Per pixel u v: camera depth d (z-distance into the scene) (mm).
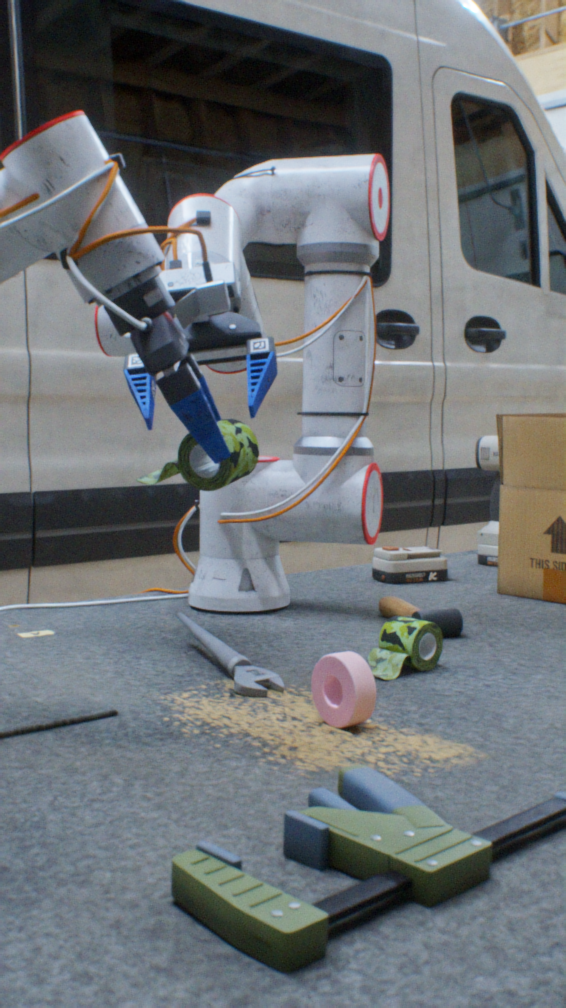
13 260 988
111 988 613
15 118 2840
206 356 1132
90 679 1266
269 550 1661
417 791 919
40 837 819
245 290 1268
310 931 638
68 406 2958
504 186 7834
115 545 3060
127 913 701
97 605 1699
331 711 1091
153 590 1816
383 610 1616
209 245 1190
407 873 720
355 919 696
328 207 1571
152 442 3129
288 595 1687
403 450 3738
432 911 707
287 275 3389
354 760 995
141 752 1013
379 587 1873
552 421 1724
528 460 1761
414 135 3747
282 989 614
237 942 655
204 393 1050
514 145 4189
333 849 765
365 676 1071
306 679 1273
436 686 1247
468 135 4561
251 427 3341
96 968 635
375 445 3662
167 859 782
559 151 4233
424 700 1190
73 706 1139
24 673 1269
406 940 670
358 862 749
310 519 1605
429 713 1142
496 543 2103
